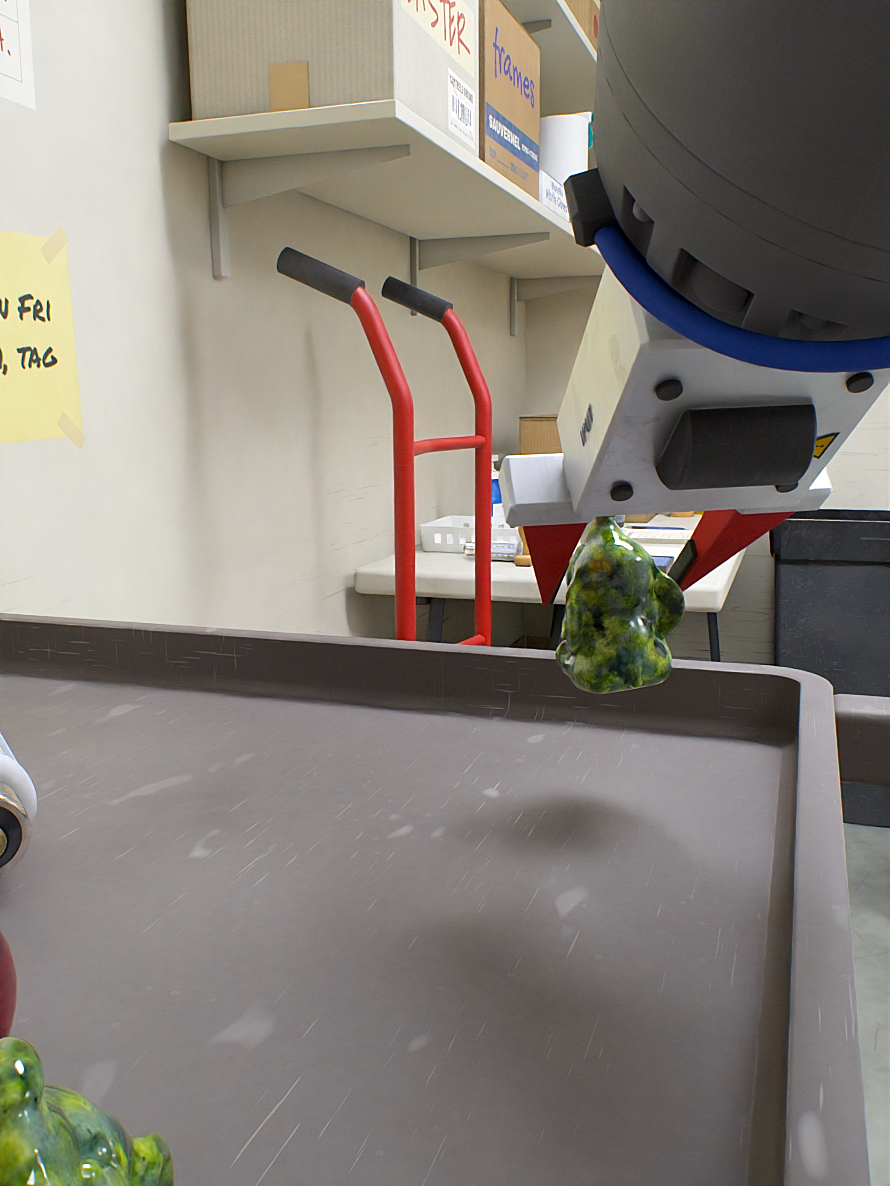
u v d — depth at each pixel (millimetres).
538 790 386
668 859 328
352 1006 250
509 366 2731
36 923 291
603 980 260
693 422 249
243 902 302
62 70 1079
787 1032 220
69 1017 246
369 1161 199
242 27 1202
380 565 1819
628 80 171
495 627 2735
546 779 397
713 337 188
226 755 428
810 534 2432
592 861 327
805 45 137
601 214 199
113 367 1183
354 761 419
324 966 268
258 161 1329
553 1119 210
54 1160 127
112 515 1195
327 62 1180
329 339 1707
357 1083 222
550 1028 240
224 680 527
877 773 393
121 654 545
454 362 2309
